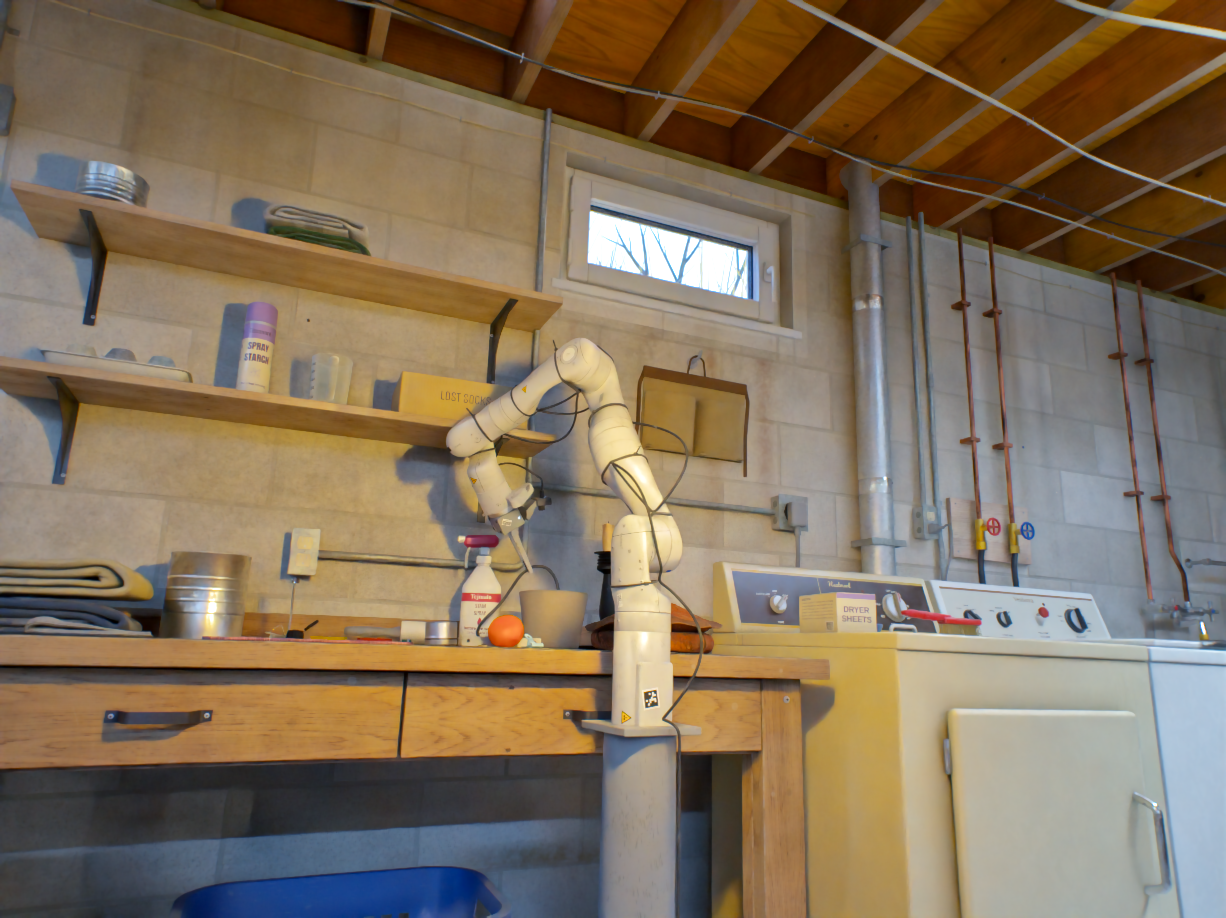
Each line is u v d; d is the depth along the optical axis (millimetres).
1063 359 3071
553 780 2000
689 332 2422
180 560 1609
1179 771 1762
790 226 2674
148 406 1760
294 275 1916
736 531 2350
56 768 1098
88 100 1884
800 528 2350
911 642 1509
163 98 1951
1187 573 3107
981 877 1430
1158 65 2257
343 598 1891
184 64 1985
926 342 2784
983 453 2810
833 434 2564
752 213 2674
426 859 1851
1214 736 1827
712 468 2360
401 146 2172
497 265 2213
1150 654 1796
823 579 2206
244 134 2010
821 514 2484
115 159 1881
